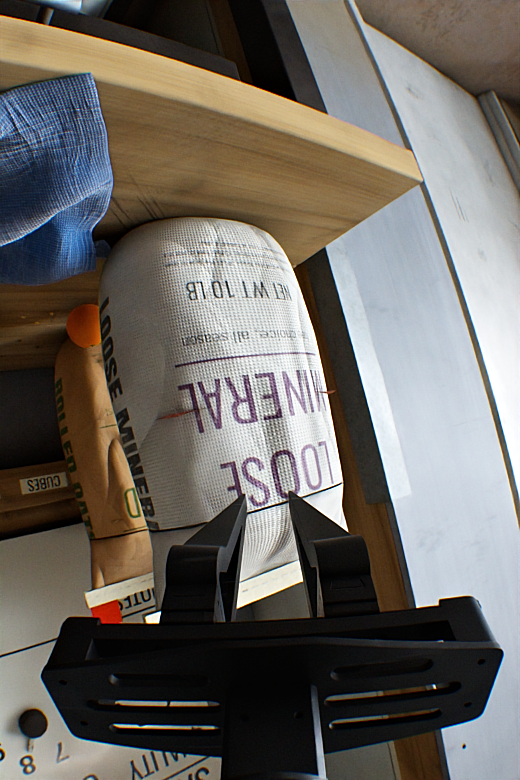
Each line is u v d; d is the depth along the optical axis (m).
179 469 0.357
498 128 1.553
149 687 0.137
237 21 0.489
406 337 0.732
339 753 0.740
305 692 0.133
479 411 0.819
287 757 0.114
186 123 0.298
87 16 0.318
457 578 0.668
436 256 0.866
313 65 0.796
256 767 0.112
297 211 0.457
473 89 1.546
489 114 1.569
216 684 0.136
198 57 0.382
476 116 1.511
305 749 0.116
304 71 0.461
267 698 0.132
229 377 0.373
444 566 0.655
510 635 0.726
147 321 0.367
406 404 0.688
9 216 0.308
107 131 0.285
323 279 0.673
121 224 0.404
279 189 0.410
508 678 0.697
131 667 0.133
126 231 0.418
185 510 0.356
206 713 0.142
